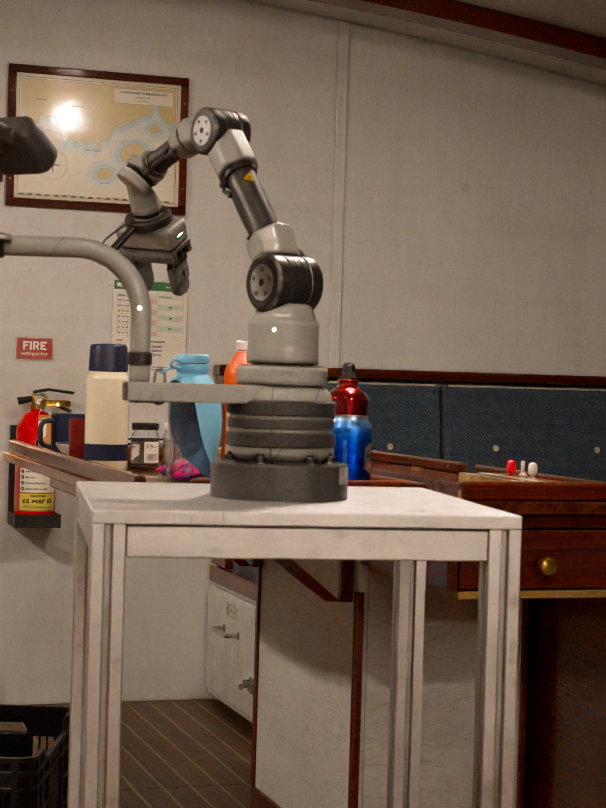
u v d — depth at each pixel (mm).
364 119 4992
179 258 2541
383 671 3012
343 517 1986
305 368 2175
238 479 2154
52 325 4723
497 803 2030
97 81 4736
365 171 4997
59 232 4723
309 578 2987
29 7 4683
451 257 5088
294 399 2162
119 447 3125
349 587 3008
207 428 2649
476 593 2641
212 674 4771
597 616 2898
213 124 2300
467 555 2013
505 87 5129
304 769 3257
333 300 4970
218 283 4867
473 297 5113
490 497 2634
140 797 3728
